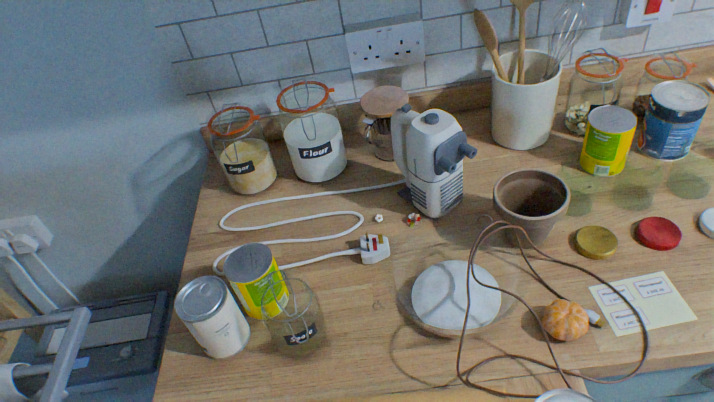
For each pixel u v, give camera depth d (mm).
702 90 877
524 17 928
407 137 817
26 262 1392
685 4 991
